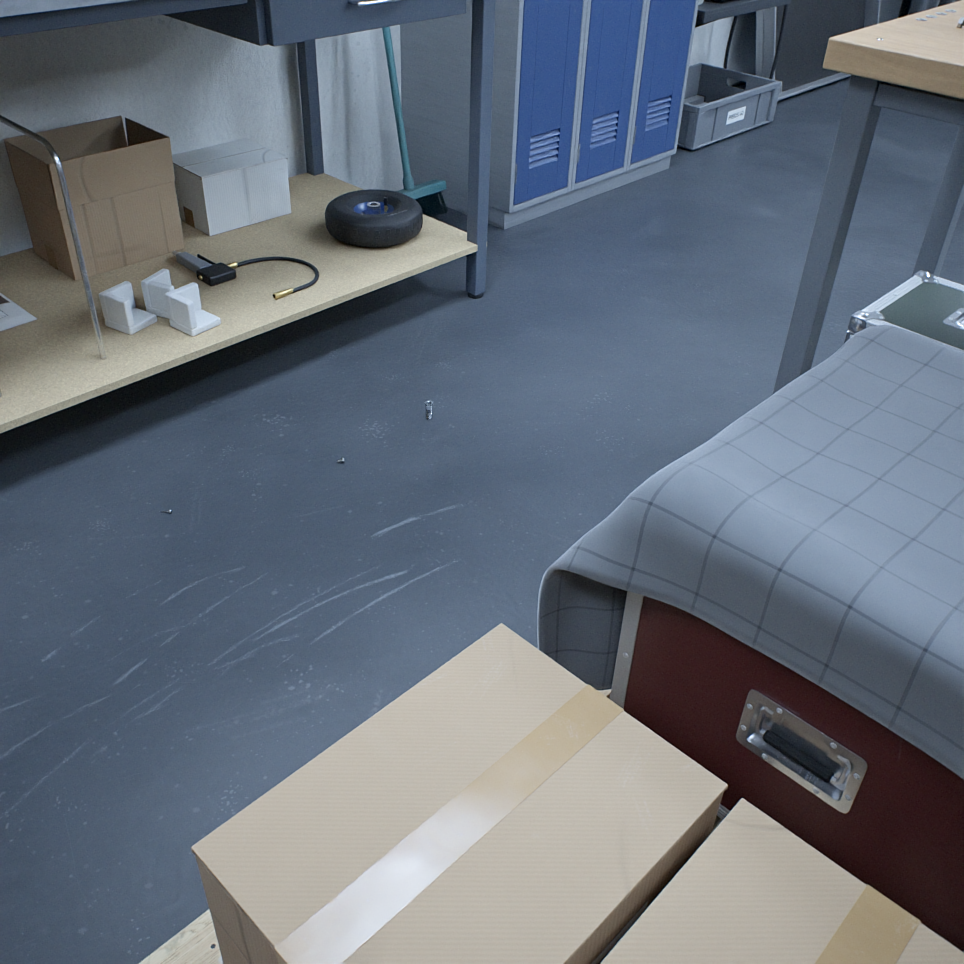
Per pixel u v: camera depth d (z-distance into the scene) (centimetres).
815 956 78.7
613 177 334.8
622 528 103.4
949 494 105.1
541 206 313.2
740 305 266.5
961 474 108.2
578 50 290.1
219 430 209.0
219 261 241.2
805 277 150.4
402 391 224.3
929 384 124.2
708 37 422.2
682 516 100.4
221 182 248.6
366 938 78.7
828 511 101.9
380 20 201.5
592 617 117.8
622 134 324.3
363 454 203.4
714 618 100.8
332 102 294.8
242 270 237.4
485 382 228.8
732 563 97.2
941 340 156.2
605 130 317.2
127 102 249.1
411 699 99.0
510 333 249.0
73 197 219.8
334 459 201.6
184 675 153.0
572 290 270.8
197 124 265.9
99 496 189.1
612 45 300.5
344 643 159.6
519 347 243.2
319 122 285.9
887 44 127.7
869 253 298.8
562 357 239.7
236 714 147.1
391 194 259.9
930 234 183.4
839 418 116.9
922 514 102.0
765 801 111.5
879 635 88.1
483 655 104.2
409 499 191.4
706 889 83.1
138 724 145.0
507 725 96.7
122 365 198.7
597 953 84.4
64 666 153.7
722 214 321.5
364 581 171.8
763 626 97.1
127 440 204.8
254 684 151.9
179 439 205.7
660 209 323.4
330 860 84.2
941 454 111.3
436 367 233.8
